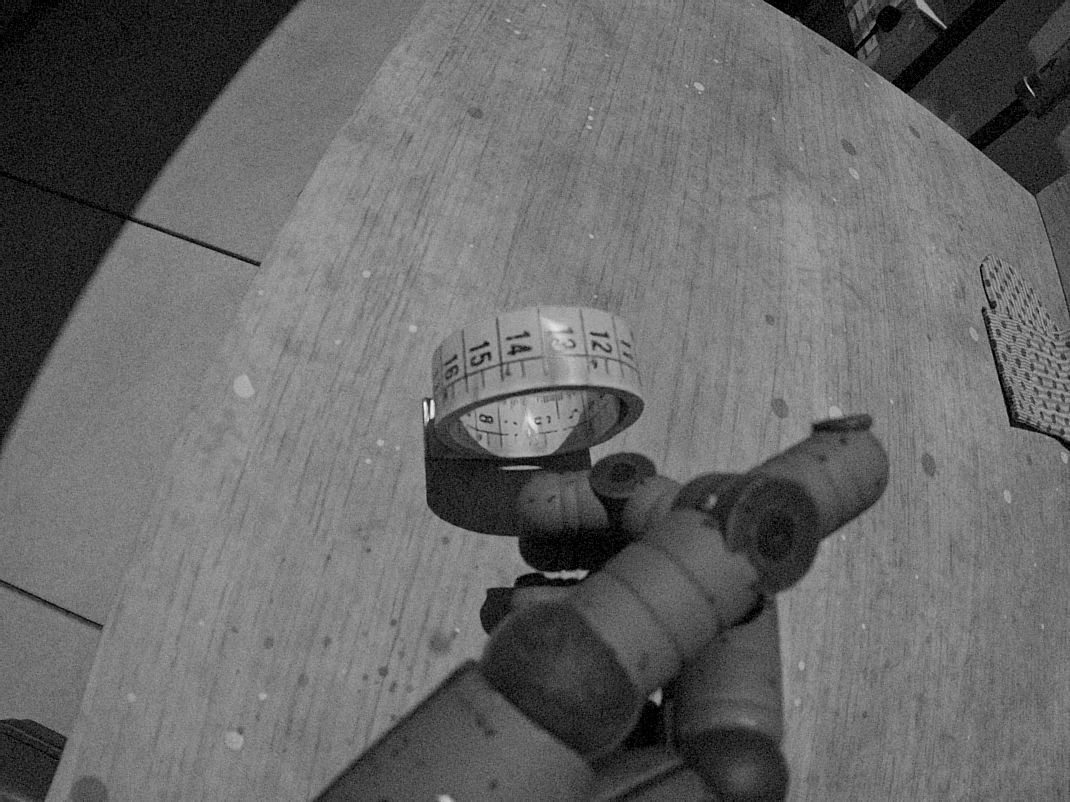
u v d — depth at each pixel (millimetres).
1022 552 267
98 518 847
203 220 1081
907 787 198
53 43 1092
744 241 267
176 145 1113
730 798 68
